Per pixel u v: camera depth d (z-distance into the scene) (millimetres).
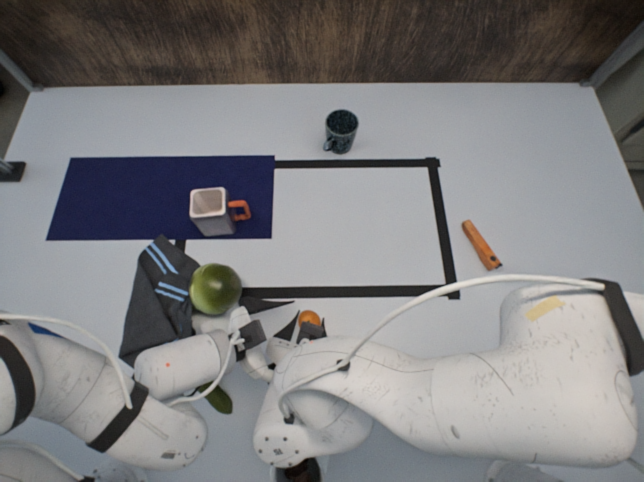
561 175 881
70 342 389
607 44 879
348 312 753
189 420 446
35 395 292
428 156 904
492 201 853
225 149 915
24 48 879
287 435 408
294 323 664
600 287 265
